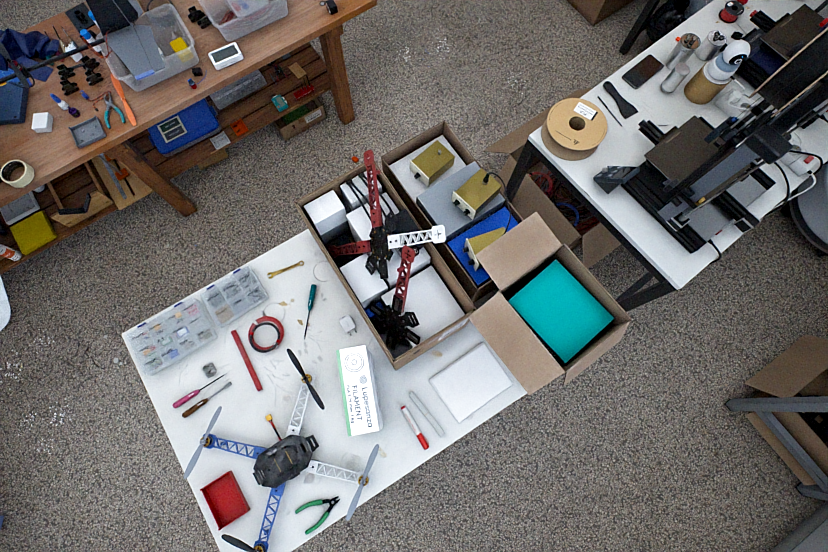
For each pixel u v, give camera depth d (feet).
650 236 4.727
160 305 7.083
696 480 6.348
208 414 4.266
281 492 3.978
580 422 6.569
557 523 6.210
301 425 4.234
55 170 5.096
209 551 6.143
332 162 7.752
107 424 6.601
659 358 6.813
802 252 7.258
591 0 8.200
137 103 5.327
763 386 6.275
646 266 4.807
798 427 5.935
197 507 6.292
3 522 6.256
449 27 8.517
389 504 6.288
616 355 6.829
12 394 6.726
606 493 6.309
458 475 6.385
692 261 4.650
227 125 7.098
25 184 5.025
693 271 4.621
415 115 7.997
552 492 6.317
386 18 8.584
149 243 7.368
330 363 4.389
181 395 4.315
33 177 5.066
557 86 8.144
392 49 8.387
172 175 6.871
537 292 3.638
